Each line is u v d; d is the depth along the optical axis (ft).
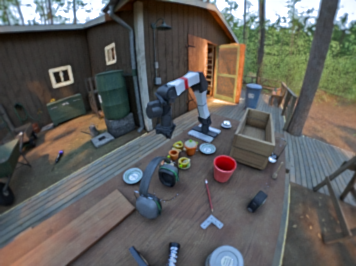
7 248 0.595
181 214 1.389
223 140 2.835
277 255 2.018
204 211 1.413
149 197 1.142
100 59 9.339
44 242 0.760
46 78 8.344
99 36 8.073
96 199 1.484
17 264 0.505
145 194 1.140
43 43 6.973
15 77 6.061
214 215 1.351
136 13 4.767
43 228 0.919
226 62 12.382
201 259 0.899
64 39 8.327
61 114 9.688
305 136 7.155
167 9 5.944
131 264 0.830
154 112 1.661
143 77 6.579
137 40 5.528
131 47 5.714
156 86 7.612
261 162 1.854
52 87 9.106
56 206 3.157
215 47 12.580
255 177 1.826
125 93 7.099
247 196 1.539
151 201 1.217
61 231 0.926
